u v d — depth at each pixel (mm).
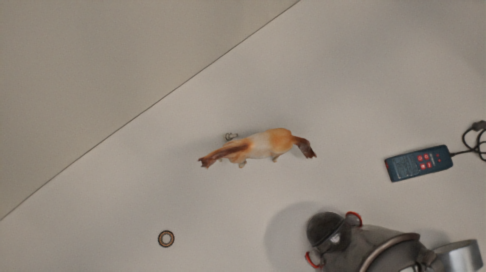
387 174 743
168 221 719
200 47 730
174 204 729
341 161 751
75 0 431
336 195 731
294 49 828
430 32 839
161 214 723
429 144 760
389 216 718
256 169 748
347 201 728
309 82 804
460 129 769
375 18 850
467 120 775
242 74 811
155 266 695
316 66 815
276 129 648
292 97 794
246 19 765
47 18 422
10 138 547
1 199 662
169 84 767
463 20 850
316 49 827
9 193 668
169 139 768
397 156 734
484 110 782
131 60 611
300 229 713
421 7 859
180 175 746
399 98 791
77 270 692
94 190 738
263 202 728
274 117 781
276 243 706
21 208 727
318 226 651
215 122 778
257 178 743
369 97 792
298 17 852
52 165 706
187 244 706
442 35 837
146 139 769
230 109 787
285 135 643
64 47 482
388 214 720
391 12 855
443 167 719
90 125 687
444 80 803
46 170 705
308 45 830
